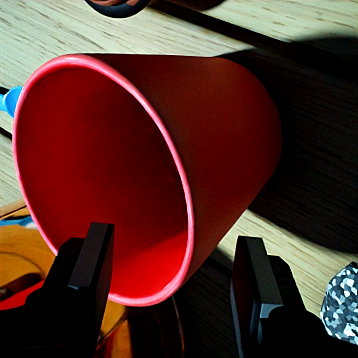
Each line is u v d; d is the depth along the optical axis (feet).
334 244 0.882
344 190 0.839
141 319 1.080
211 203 0.650
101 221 0.886
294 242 0.930
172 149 0.606
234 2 0.854
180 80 0.686
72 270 0.449
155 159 0.994
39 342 0.338
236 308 0.493
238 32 0.919
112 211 0.905
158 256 0.833
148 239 0.877
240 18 0.856
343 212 0.852
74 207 0.874
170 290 0.691
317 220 0.886
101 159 0.920
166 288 0.697
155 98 0.619
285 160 0.887
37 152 0.832
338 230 0.868
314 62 0.833
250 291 0.430
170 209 0.942
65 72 0.723
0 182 1.494
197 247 0.645
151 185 0.969
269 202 0.935
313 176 0.864
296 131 0.857
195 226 0.628
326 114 0.816
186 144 0.618
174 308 1.156
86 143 0.893
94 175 0.908
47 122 0.818
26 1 1.172
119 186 0.934
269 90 0.864
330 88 0.799
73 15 1.094
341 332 0.865
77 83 0.783
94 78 0.790
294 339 0.365
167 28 0.954
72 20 1.101
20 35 1.224
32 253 1.036
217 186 0.661
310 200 0.882
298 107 0.841
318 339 0.368
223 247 1.040
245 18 0.850
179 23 0.936
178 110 0.635
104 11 0.871
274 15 0.818
